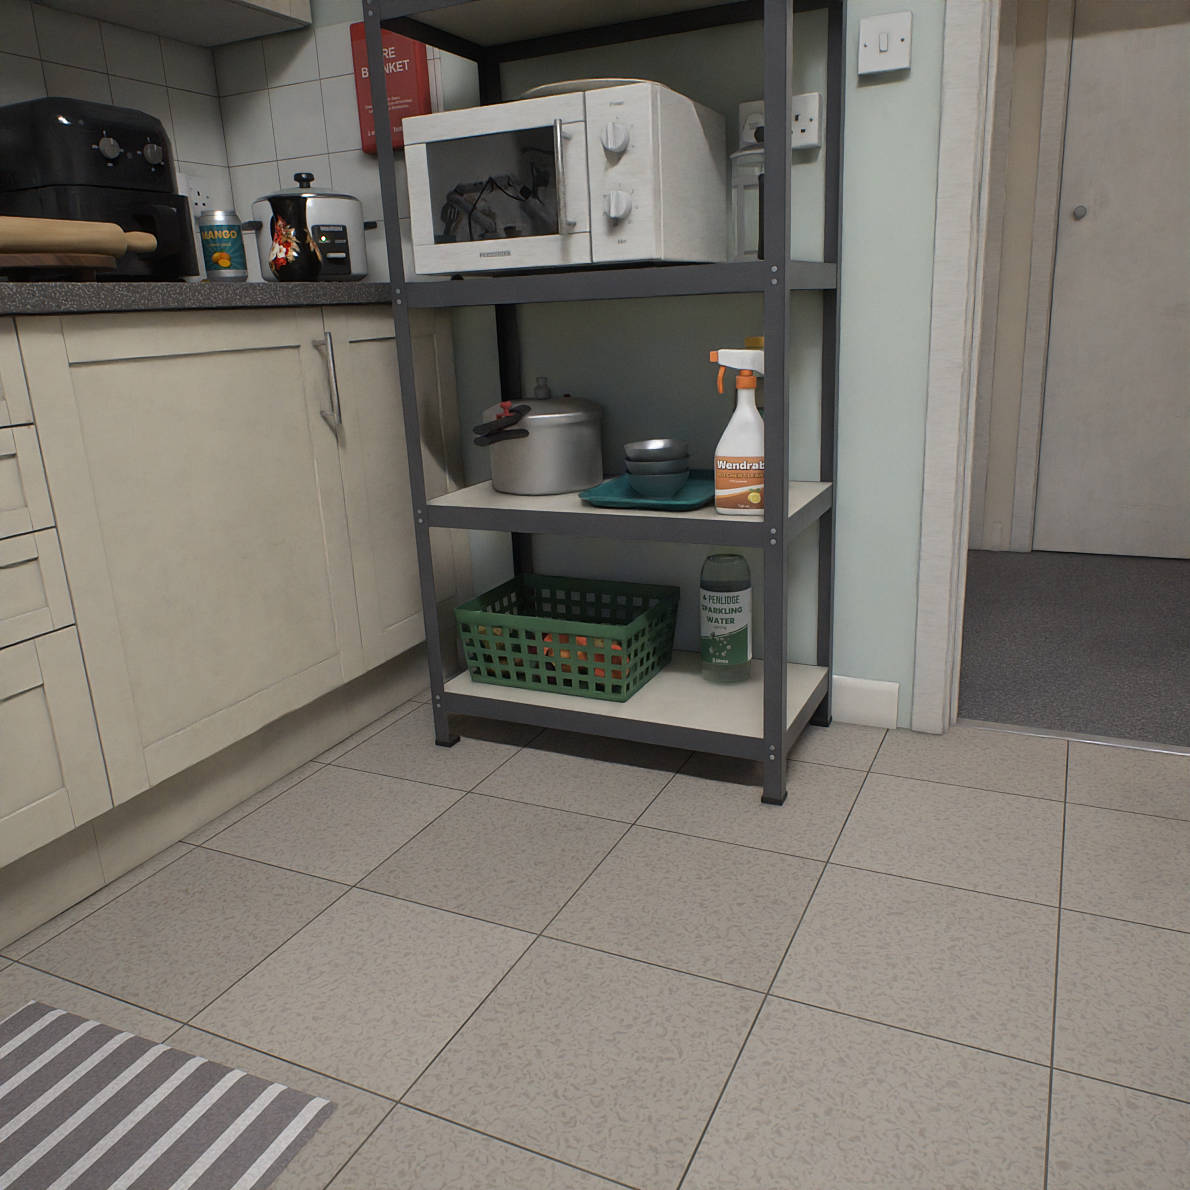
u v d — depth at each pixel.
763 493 1.624
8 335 1.286
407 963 1.343
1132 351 2.983
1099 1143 1.011
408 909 1.465
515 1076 1.136
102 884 1.555
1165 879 1.451
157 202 1.766
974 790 1.734
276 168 2.269
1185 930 1.335
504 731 2.068
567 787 1.815
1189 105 2.761
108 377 1.430
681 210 1.632
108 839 1.558
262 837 1.689
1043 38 2.863
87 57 1.982
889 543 1.908
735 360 1.590
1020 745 1.896
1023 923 1.366
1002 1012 1.200
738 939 1.361
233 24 2.073
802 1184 0.981
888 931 1.363
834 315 1.819
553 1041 1.188
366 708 2.118
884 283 1.783
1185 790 1.700
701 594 1.919
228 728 1.687
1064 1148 1.007
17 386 1.303
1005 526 3.276
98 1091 1.135
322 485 1.849
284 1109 1.097
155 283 1.453
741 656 1.923
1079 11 2.810
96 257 1.414
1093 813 1.641
